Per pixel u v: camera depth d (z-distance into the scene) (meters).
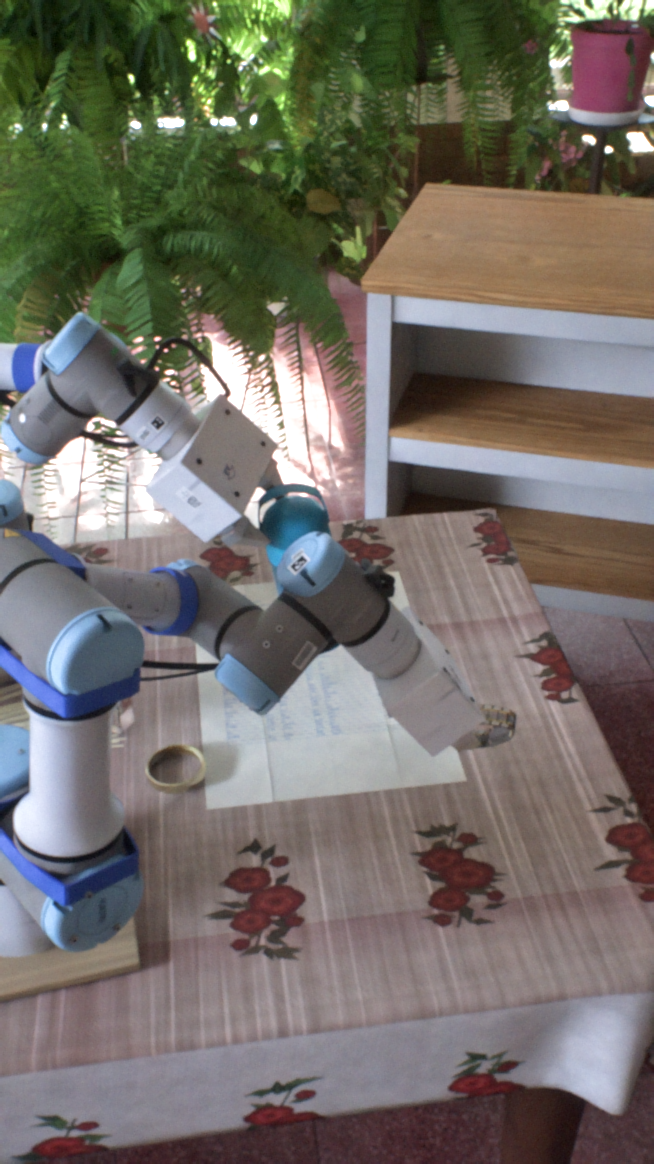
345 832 1.237
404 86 3.122
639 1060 1.113
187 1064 1.046
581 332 2.147
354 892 1.171
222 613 1.032
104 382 1.073
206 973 1.094
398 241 2.352
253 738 1.356
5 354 1.222
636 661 2.653
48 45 2.845
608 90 2.952
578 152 3.799
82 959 1.092
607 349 2.448
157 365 2.302
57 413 1.101
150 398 1.088
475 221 2.450
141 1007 1.064
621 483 2.305
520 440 2.329
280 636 0.997
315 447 3.493
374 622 1.034
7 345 1.232
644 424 2.382
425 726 1.071
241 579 1.622
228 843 1.226
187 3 2.815
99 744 0.895
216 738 1.357
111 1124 1.086
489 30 3.360
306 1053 1.064
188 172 2.359
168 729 1.371
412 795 1.281
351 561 1.023
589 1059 1.123
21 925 1.078
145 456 3.452
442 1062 1.106
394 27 3.017
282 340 4.142
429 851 1.215
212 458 1.105
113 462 2.419
